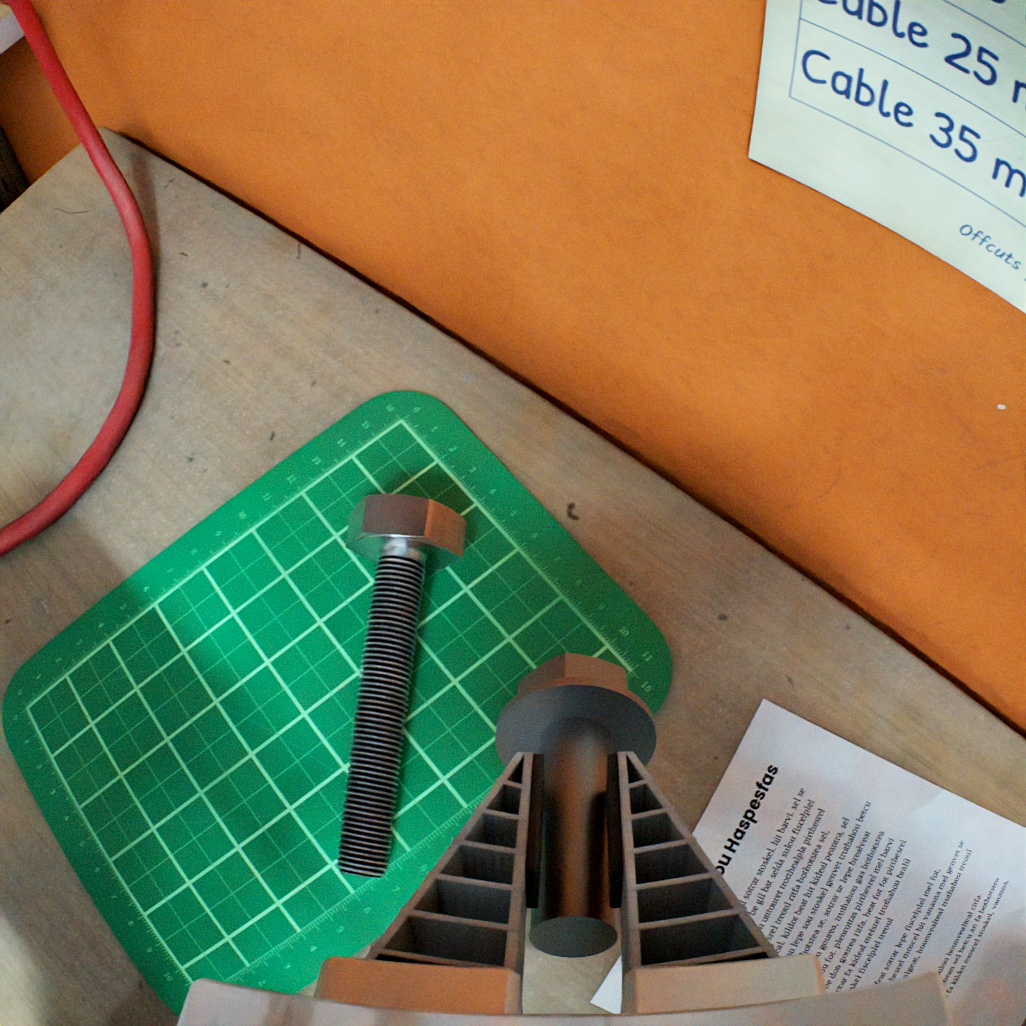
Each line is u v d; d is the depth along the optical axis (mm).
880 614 338
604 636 323
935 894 270
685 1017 87
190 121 433
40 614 339
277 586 337
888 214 194
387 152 333
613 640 322
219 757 307
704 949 124
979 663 309
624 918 130
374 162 345
